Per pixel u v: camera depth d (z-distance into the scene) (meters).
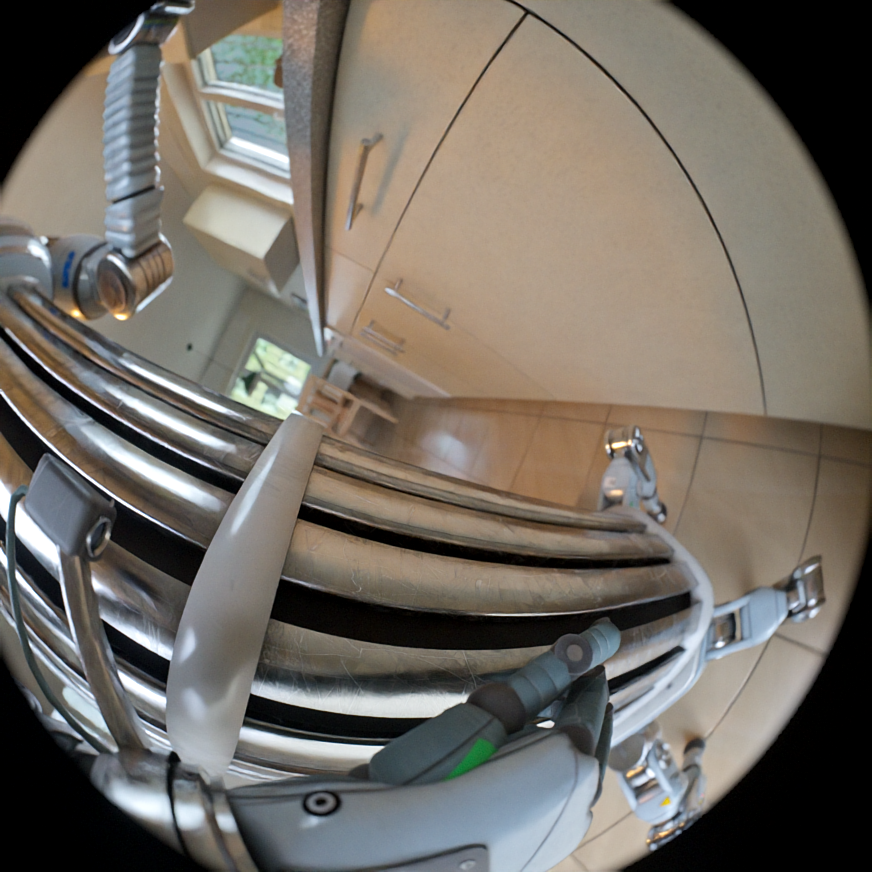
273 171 1.273
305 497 0.136
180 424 0.129
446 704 0.085
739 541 0.286
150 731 0.052
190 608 0.062
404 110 0.210
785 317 0.127
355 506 0.146
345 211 0.441
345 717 0.092
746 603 0.139
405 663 0.089
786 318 0.126
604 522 0.255
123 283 0.212
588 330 0.435
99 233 0.870
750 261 0.130
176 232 1.669
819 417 0.136
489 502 0.214
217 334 3.578
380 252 0.537
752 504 0.285
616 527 0.263
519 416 1.139
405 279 0.605
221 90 0.642
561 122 0.157
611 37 0.057
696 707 0.190
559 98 0.135
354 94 0.201
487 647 0.124
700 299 0.222
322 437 0.205
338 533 0.123
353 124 0.247
